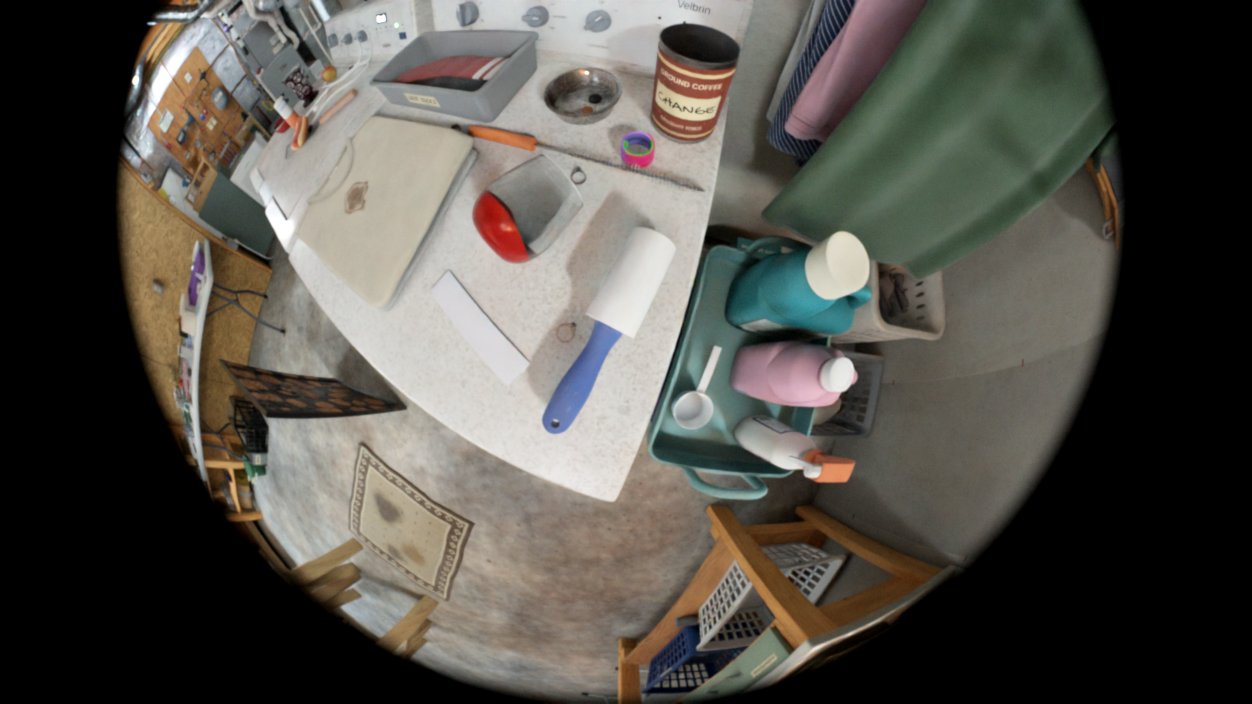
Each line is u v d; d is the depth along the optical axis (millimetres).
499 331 270
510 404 234
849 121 215
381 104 472
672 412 418
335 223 293
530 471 198
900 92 162
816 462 184
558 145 393
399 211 307
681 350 423
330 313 257
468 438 210
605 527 660
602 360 236
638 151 388
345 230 288
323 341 936
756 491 244
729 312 478
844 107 269
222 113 902
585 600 391
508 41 447
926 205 232
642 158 356
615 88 422
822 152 264
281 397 336
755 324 413
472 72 428
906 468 335
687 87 308
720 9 350
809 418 348
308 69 1706
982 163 138
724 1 339
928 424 371
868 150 235
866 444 594
